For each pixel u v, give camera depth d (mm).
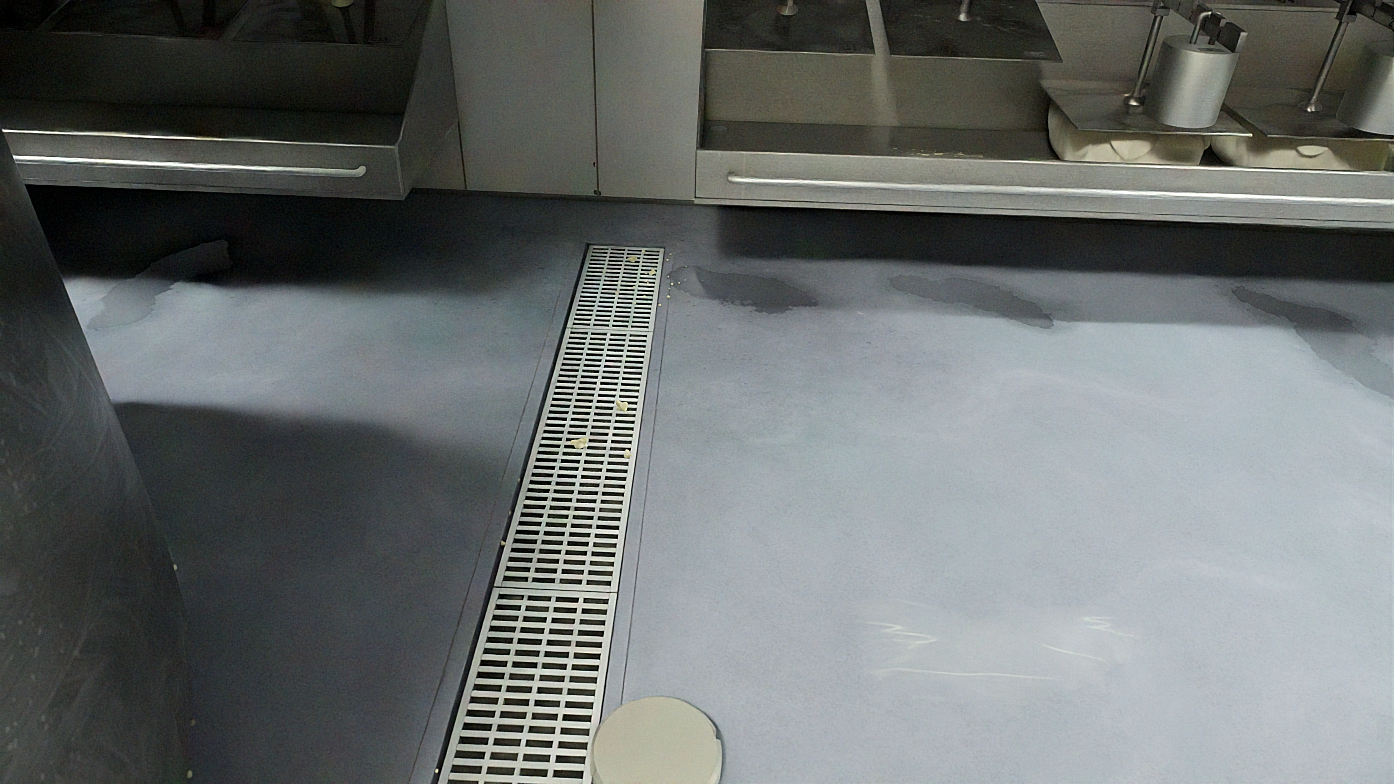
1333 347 1413
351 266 1513
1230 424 1244
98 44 1537
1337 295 1548
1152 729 856
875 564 1013
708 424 1205
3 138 601
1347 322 1476
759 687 879
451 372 1280
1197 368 1353
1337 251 1683
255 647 896
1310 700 888
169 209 1659
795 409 1238
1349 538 1073
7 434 455
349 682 868
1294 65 1498
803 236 1658
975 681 893
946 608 966
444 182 1744
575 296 1466
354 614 933
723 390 1268
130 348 1301
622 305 1448
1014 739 843
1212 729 859
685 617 944
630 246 1612
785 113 1567
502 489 1091
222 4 1398
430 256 1550
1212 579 1013
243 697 851
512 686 877
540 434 1181
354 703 850
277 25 1359
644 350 1349
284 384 1244
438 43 1464
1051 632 945
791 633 932
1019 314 1461
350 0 1408
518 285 1481
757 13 1391
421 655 895
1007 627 948
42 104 1575
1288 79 1511
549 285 1485
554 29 1581
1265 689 897
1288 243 1704
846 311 1451
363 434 1164
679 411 1226
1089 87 1453
